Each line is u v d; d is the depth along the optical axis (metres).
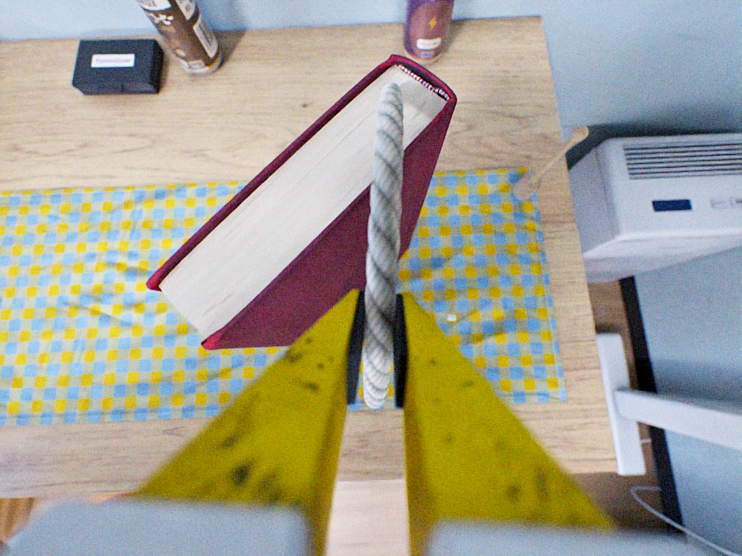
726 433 0.640
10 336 0.342
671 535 0.925
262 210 0.132
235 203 0.130
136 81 0.380
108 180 0.377
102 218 0.366
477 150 0.379
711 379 0.796
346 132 0.138
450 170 0.375
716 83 0.549
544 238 0.358
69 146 0.386
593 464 0.315
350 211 0.129
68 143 0.386
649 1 0.407
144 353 0.338
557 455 0.317
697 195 0.578
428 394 0.052
